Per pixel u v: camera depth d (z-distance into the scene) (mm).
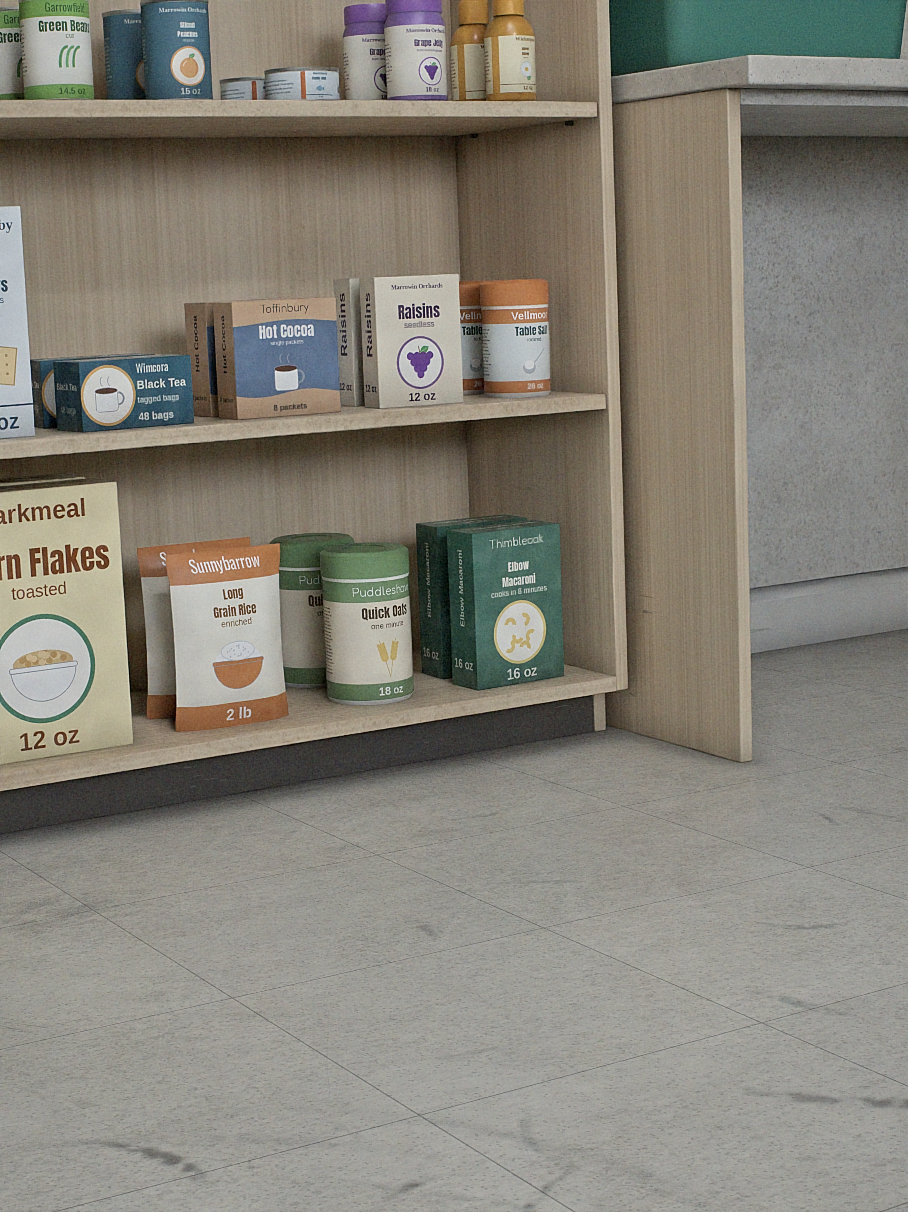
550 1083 1548
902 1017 1651
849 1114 1469
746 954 1816
